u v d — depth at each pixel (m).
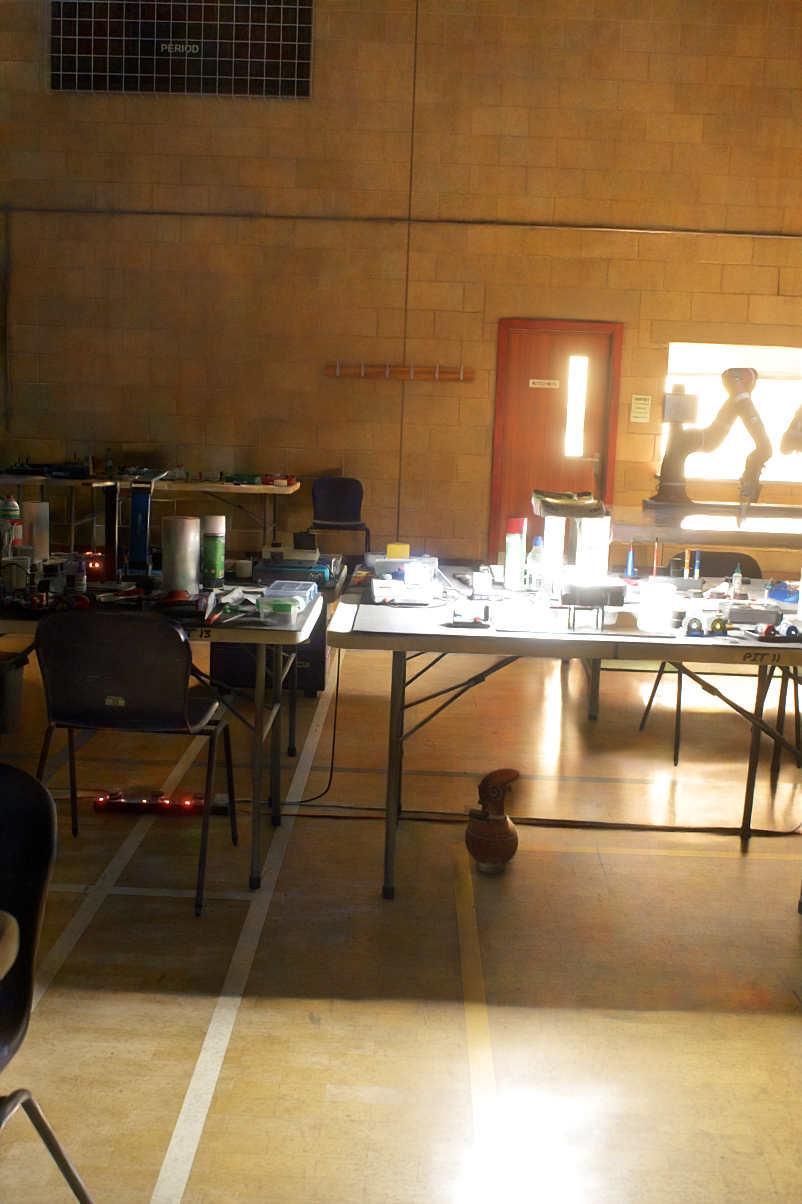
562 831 3.911
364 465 9.788
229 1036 2.548
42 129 9.436
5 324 9.664
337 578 4.148
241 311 9.623
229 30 9.203
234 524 9.873
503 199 9.469
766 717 5.550
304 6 9.170
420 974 2.871
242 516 9.862
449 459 9.773
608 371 9.708
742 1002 2.783
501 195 9.468
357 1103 2.318
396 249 9.536
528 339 9.714
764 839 3.900
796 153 9.385
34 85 9.387
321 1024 2.616
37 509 4.007
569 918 3.227
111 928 3.055
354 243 9.534
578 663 6.631
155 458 9.803
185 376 9.703
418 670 6.295
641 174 9.427
